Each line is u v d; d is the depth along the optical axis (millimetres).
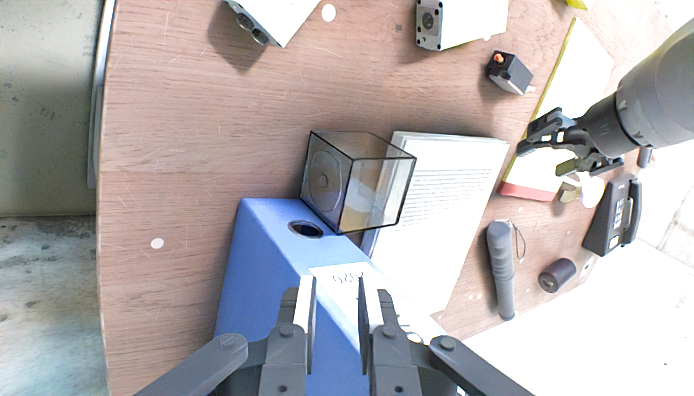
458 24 383
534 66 553
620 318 1210
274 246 312
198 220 353
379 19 372
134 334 364
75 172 914
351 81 384
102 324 339
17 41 731
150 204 322
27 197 858
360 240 497
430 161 471
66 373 549
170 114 301
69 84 825
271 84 338
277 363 115
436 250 567
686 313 1377
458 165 508
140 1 255
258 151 358
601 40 646
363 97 401
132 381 384
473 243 674
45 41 756
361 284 164
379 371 107
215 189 350
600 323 1153
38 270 725
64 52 788
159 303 366
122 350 362
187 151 321
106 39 803
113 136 283
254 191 374
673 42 333
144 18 261
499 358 897
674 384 945
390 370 108
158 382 103
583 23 587
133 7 254
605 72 686
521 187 669
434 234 546
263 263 328
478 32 404
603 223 984
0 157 793
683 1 1985
